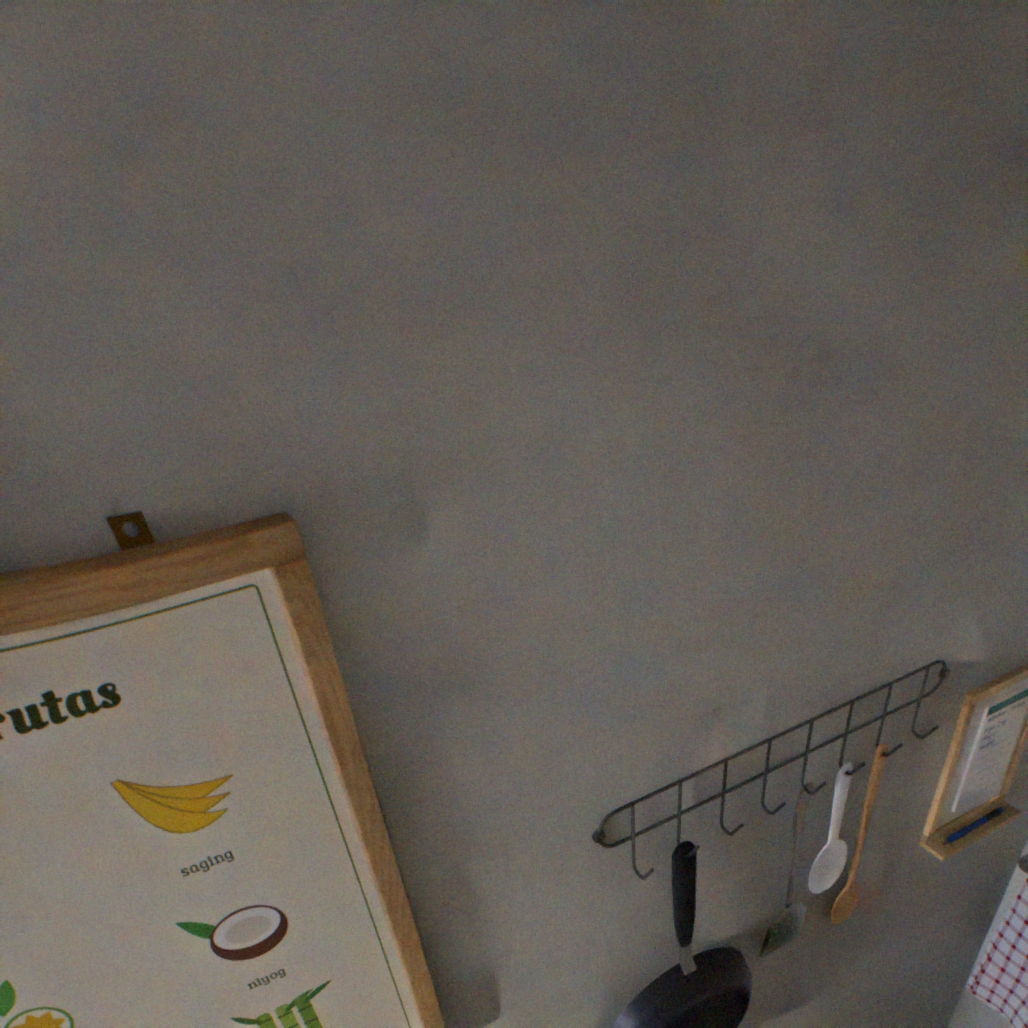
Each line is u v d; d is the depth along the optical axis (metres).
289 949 0.736
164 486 0.496
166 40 0.432
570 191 0.529
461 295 0.524
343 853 0.708
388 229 0.490
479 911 0.851
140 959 0.661
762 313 0.642
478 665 0.683
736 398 0.671
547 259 0.540
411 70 0.471
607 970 1.042
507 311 0.543
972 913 1.617
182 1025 0.721
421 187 0.490
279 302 0.480
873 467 0.796
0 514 0.469
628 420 0.631
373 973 0.809
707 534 0.734
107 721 0.545
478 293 0.529
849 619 0.906
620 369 0.605
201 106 0.441
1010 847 1.527
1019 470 0.917
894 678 1.016
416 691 0.665
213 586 0.533
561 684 0.740
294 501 0.537
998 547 0.977
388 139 0.475
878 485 0.813
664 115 0.541
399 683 0.653
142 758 0.571
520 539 0.639
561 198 0.528
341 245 0.482
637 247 0.566
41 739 0.531
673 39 0.529
